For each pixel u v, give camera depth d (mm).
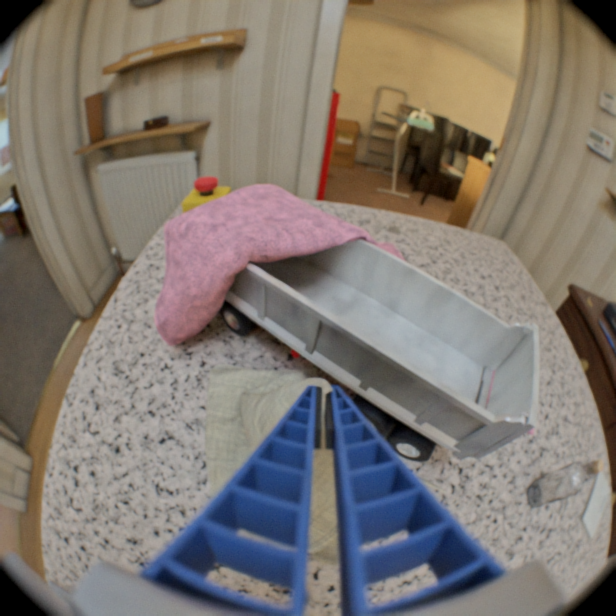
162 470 167
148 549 112
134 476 156
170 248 204
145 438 183
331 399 82
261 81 681
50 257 783
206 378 236
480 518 150
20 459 427
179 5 357
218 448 179
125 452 168
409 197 2700
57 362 883
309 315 174
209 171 953
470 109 2540
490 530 138
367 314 235
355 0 1042
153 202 990
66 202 787
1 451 323
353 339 155
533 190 796
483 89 2218
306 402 81
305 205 237
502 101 2253
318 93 708
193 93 692
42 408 701
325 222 217
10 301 1033
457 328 206
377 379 167
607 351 278
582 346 371
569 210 594
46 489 106
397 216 524
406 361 143
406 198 2656
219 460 173
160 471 166
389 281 227
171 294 195
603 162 336
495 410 154
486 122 2619
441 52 1958
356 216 494
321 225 212
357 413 69
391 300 237
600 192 402
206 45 471
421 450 174
